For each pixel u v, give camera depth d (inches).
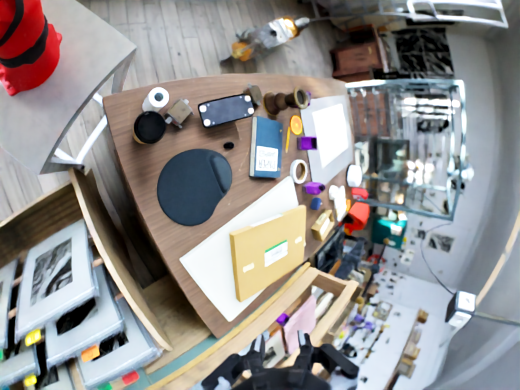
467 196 120.94
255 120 23.38
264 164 25.23
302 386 3.97
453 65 81.37
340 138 40.71
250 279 26.78
